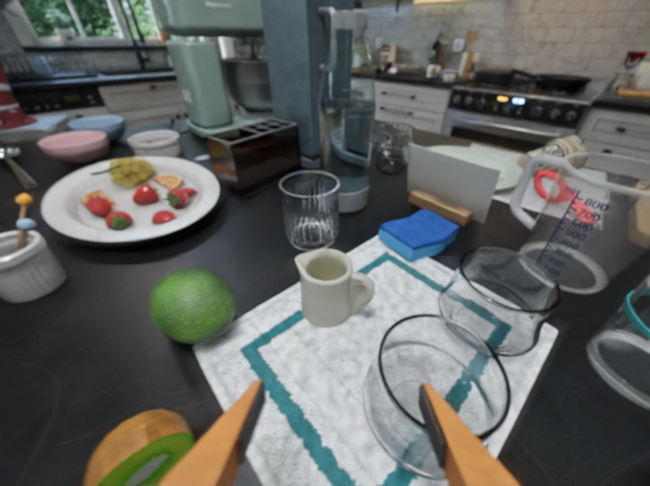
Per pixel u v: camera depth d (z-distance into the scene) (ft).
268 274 1.125
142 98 6.321
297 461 0.623
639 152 4.500
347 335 0.885
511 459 0.641
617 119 4.508
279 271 1.140
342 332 0.894
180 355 0.836
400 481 0.597
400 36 8.122
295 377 0.776
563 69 6.063
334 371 0.791
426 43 7.724
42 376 0.780
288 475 0.603
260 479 0.606
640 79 4.954
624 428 0.696
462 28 7.000
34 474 0.607
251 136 1.518
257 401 0.409
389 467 0.617
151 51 7.538
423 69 8.083
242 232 1.360
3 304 0.982
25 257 0.929
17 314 0.948
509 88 5.772
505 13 6.316
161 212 1.365
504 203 1.639
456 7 6.896
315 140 1.855
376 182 1.849
